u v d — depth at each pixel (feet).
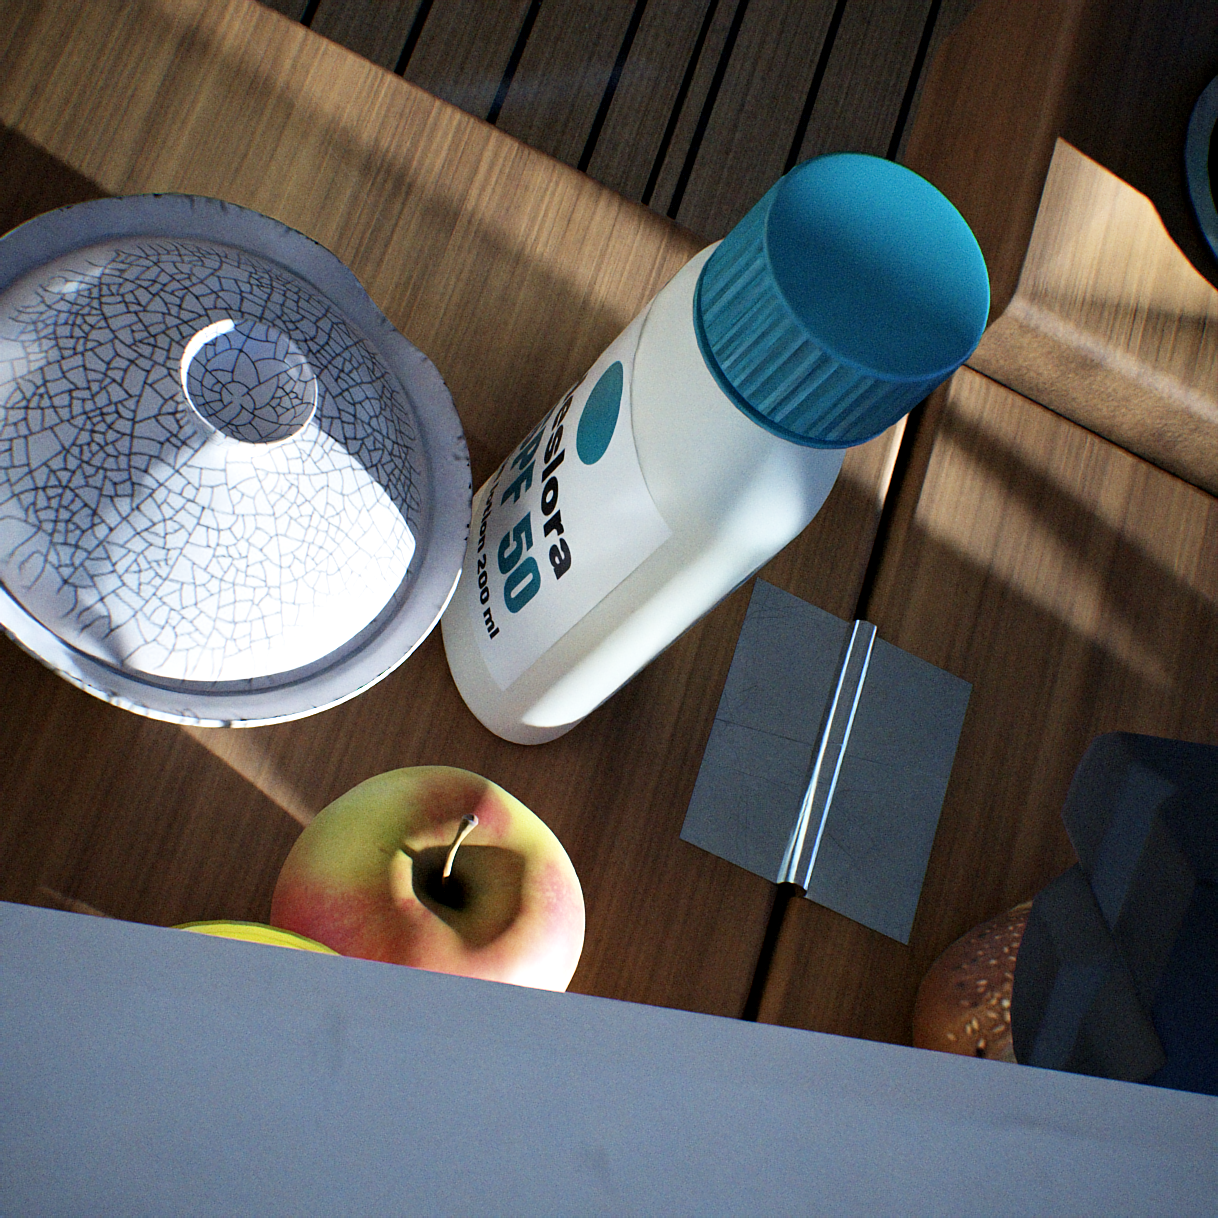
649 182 5.577
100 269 1.976
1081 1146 0.293
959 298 1.802
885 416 1.811
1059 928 0.479
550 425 2.073
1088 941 0.470
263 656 1.935
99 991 0.277
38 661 1.882
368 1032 0.281
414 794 1.957
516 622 2.081
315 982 0.290
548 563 2.028
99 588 1.893
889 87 5.881
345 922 1.917
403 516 2.005
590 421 1.982
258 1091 0.269
